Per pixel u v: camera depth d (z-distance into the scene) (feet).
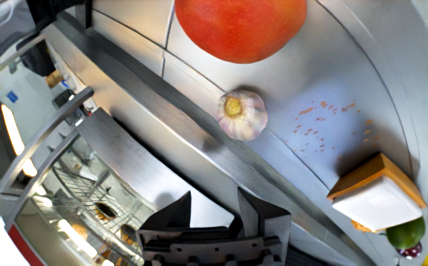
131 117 0.923
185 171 1.111
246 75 0.471
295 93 0.415
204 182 1.045
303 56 0.320
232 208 1.215
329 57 0.277
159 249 0.216
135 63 0.815
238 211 1.188
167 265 0.199
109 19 0.546
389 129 0.256
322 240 0.772
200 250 0.208
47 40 1.138
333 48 0.254
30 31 0.229
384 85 0.208
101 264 0.854
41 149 4.968
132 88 0.708
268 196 0.753
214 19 0.168
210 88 0.594
